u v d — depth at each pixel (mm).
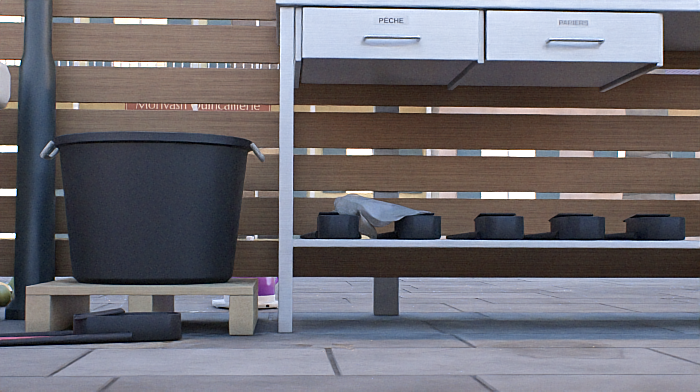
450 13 2839
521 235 2877
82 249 2831
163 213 2766
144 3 3410
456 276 3437
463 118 3456
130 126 3394
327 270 3413
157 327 2542
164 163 2757
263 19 3431
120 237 2768
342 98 3436
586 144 3477
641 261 3473
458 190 3447
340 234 2834
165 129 3400
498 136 3461
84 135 2770
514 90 3469
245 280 3093
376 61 2909
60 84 3386
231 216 2913
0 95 3032
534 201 3460
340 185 3425
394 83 3325
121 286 2704
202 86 3411
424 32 2833
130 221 2760
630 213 3477
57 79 3386
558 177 3467
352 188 3427
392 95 3446
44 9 3269
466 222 3445
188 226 2796
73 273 2904
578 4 2858
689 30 3139
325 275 3412
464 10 2842
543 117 3472
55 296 2754
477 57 2839
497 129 3461
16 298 3224
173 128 3401
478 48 2841
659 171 3487
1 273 3354
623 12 2892
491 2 2845
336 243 2828
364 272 3420
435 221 2859
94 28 3398
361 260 3421
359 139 3434
